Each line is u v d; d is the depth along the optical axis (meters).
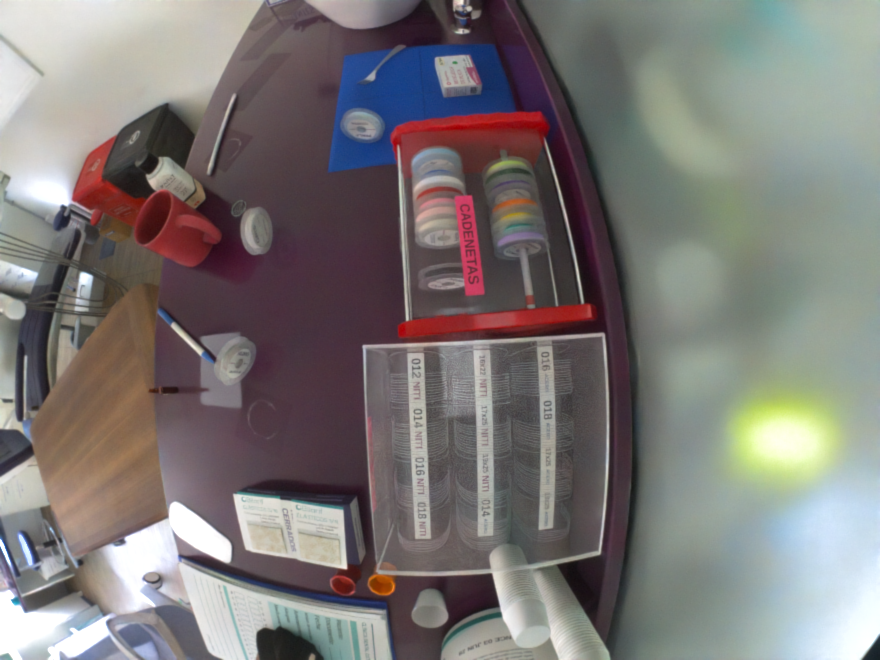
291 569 0.307
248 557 0.310
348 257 0.371
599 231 0.258
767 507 0.081
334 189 0.389
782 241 0.086
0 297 0.526
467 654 0.211
